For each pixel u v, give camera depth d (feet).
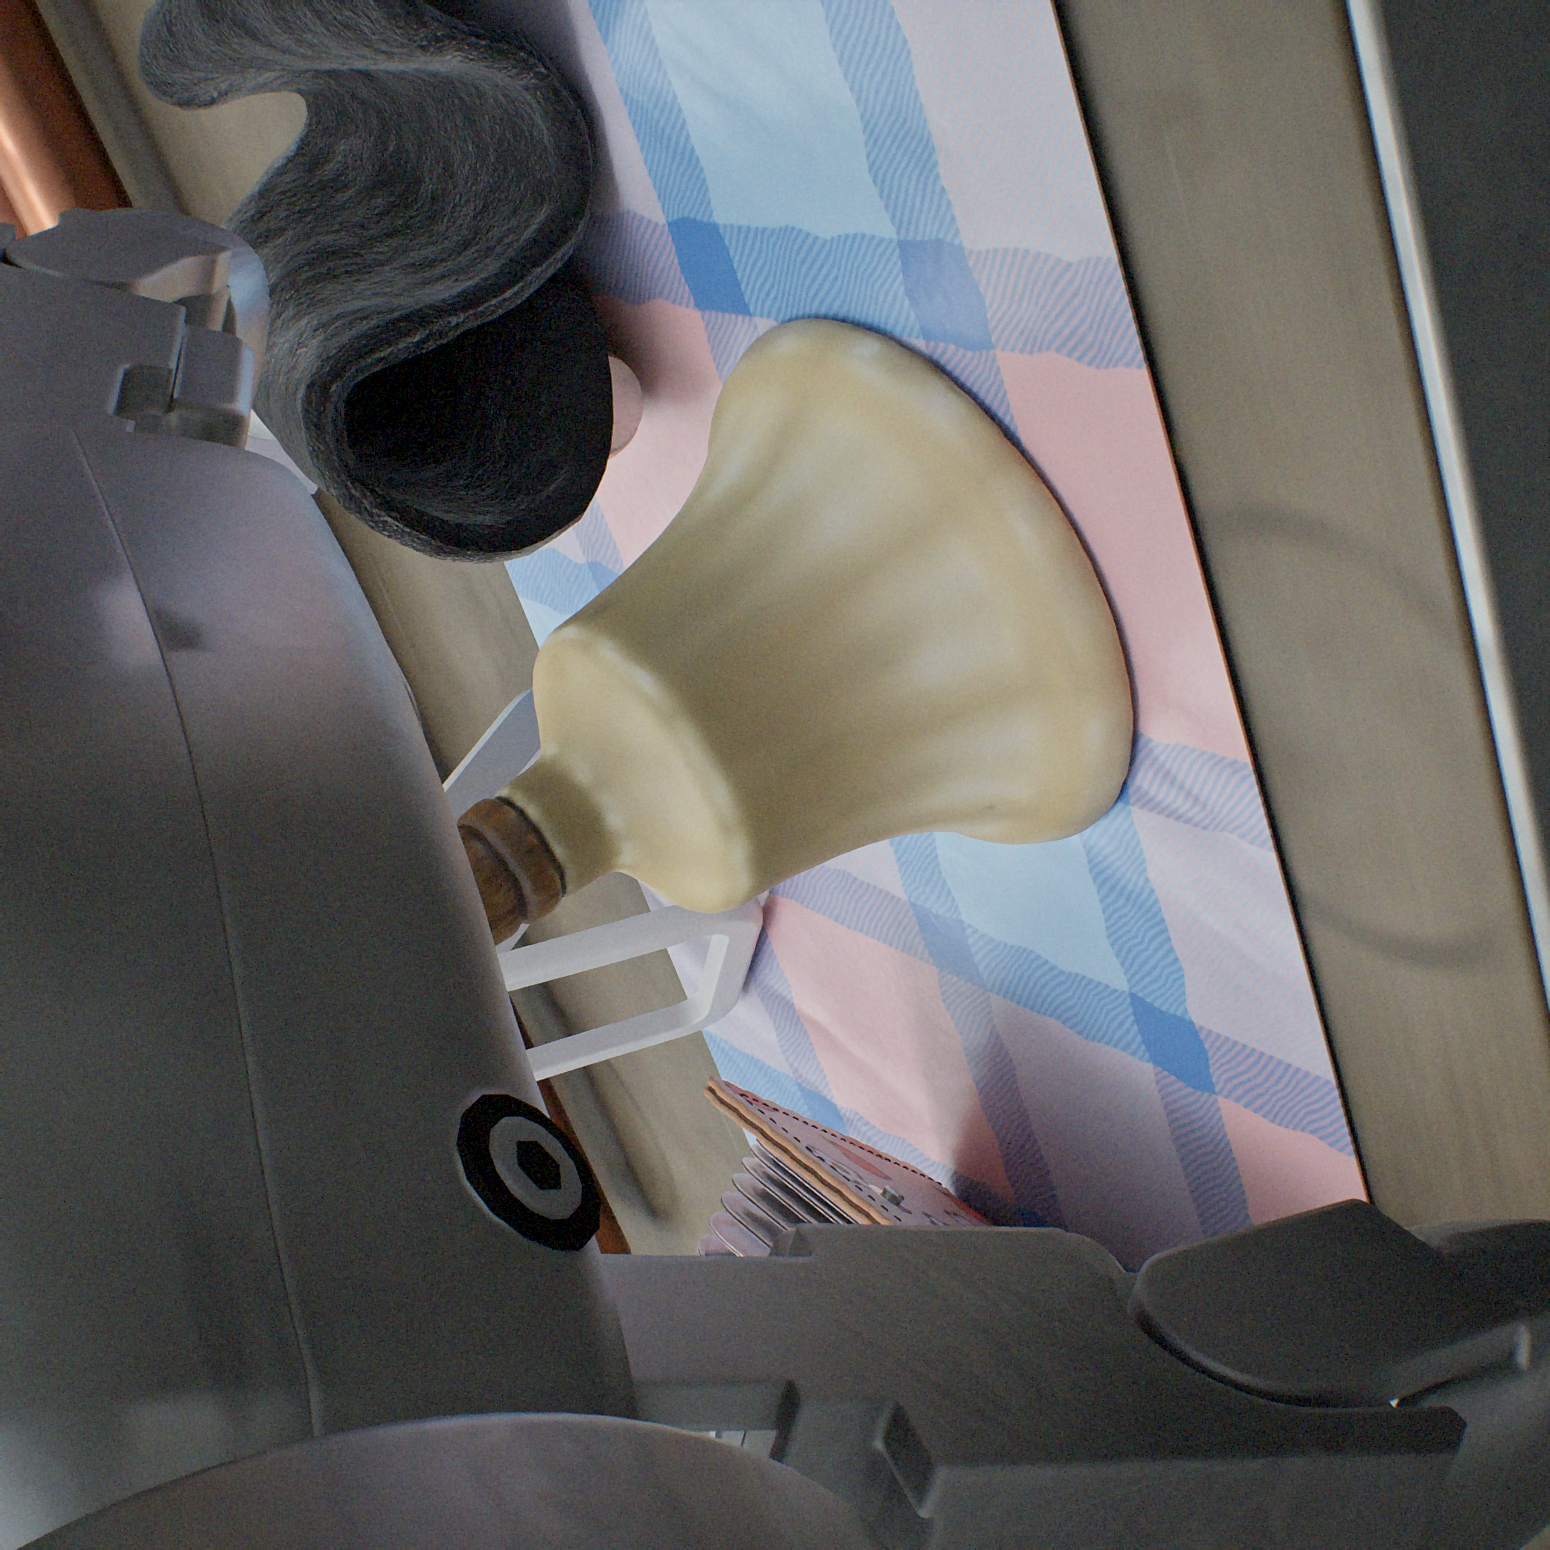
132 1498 0.272
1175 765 1.024
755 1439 0.473
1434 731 0.886
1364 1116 1.069
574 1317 0.343
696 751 0.974
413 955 0.369
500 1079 0.368
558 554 1.422
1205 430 0.895
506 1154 0.353
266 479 0.470
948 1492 0.402
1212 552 0.932
